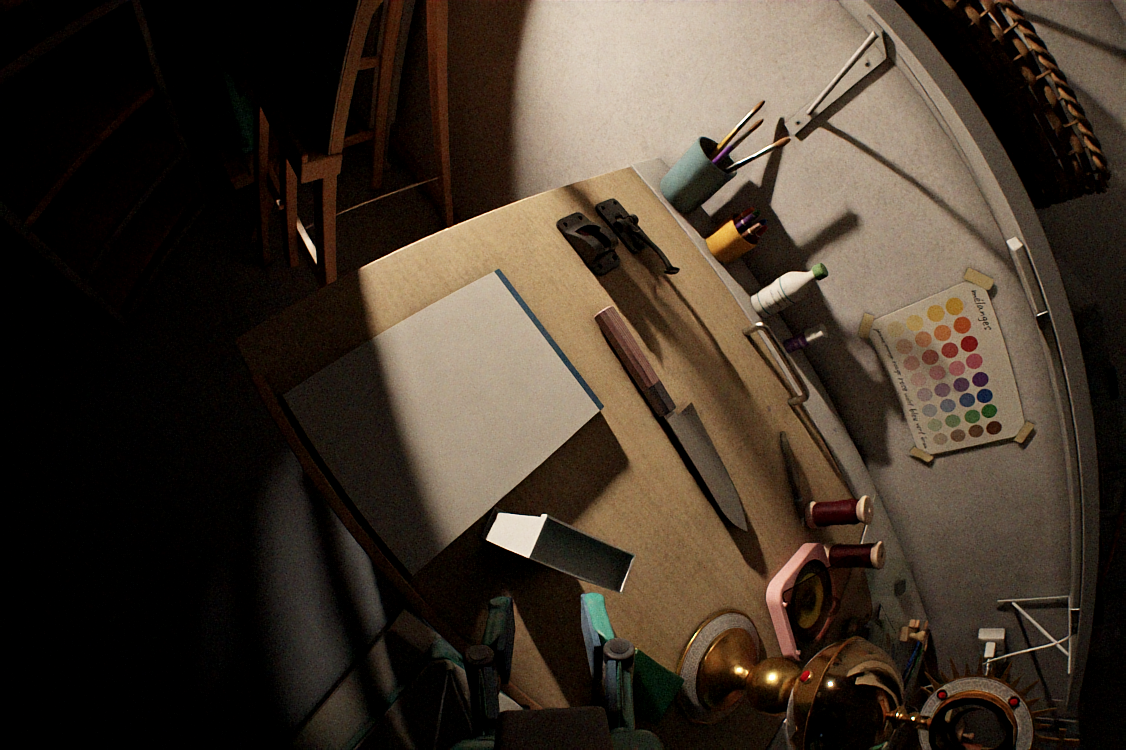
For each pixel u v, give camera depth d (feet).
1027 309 1.059
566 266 1.429
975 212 1.076
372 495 0.872
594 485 1.211
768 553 1.483
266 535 2.398
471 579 0.951
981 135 0.574
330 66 0.834
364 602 2.613
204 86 2.866
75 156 1.024
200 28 2.891
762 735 1.183
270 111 0.999
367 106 3.125
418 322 1.065
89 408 1.754
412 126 3.522
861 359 1.870
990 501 1.543
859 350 1.854
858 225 1.523
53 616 1.048
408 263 1.138
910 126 1.099
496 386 1.122
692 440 1.406
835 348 1.960
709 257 1.894
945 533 1.878
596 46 1.837
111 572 1.532
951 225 1.189
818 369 2.111
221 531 2.208
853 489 1.974
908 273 1.454
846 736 0.588
